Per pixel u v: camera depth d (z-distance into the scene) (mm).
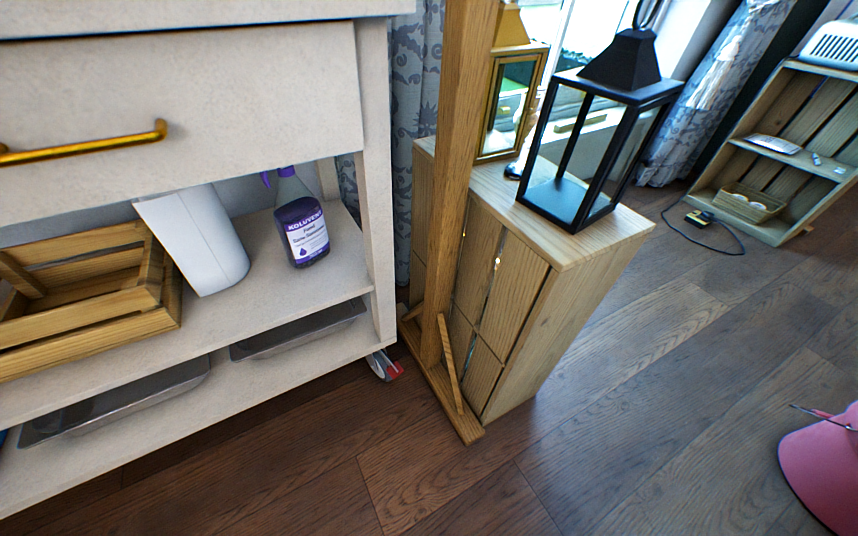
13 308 573
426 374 924
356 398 903
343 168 898
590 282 505
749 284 1237
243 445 814
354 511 724
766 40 1294
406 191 911
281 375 753
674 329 1085
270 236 774
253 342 812
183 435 677
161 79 292
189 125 323
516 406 895
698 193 1626
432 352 869
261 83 329
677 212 1568
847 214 1581
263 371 759
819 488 711
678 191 1704
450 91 412
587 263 446
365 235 598
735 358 1012
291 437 829
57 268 617
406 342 1006
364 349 805
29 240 698
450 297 756
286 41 317
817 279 1263
